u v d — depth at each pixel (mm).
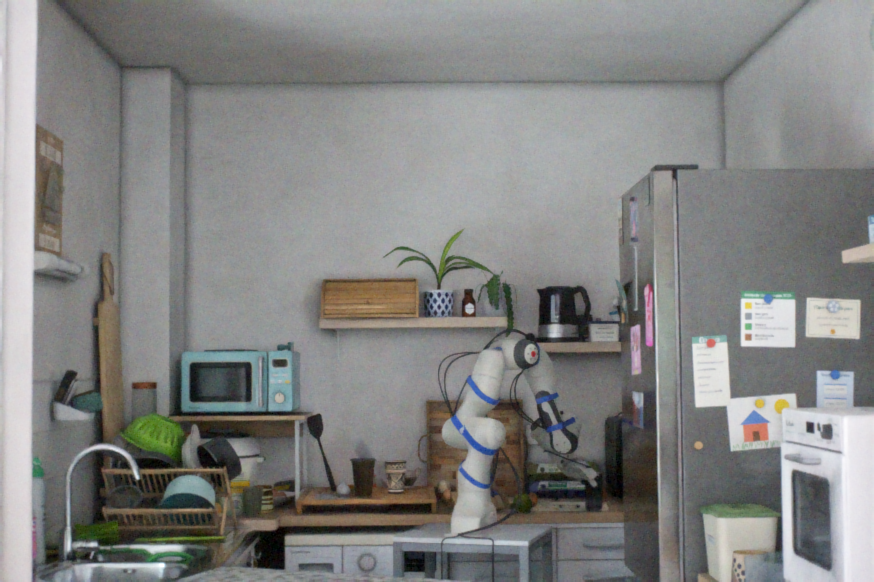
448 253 5310
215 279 5287
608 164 5343
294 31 4500
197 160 5317
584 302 5192
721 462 3395
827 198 3443
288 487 5092
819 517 2775
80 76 4385
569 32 4549
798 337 3419
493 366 4314
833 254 3434
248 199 5310
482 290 5302
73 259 4283
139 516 4246
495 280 5078
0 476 1466
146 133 4988
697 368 3409
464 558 4620
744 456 3397
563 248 5319
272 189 5314
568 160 5342
